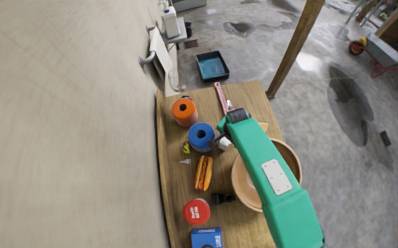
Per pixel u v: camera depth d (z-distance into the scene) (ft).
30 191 0.293
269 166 0.703
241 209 1.646
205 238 1.377
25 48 0.301
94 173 0.721
